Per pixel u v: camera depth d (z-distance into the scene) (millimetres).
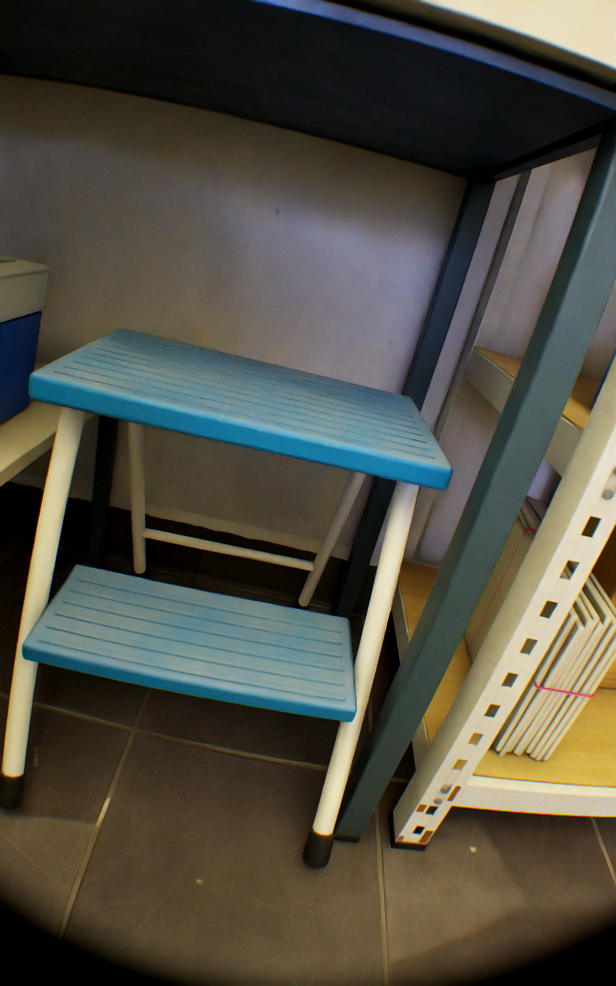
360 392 555
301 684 442
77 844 437
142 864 439
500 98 318
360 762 487
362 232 686
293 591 883
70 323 735
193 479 821
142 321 732
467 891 480
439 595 401
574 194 661
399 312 722
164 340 552
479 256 694
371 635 472
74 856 425
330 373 755
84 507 832
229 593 847
